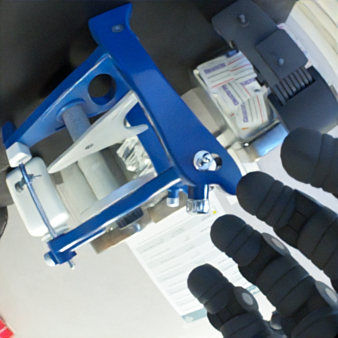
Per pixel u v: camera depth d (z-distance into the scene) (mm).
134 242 444
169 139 113
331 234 54
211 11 187
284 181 385
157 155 230
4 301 577
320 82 164
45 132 179
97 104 198
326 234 55
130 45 120
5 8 67
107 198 135
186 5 161
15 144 156
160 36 195
